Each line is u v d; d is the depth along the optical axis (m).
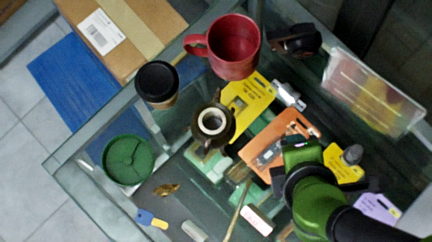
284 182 0.821
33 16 2.026
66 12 1.474
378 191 0.824
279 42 1.047
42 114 2.074
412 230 1.001
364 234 0.649
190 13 2.133
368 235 0.643
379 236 0.631
